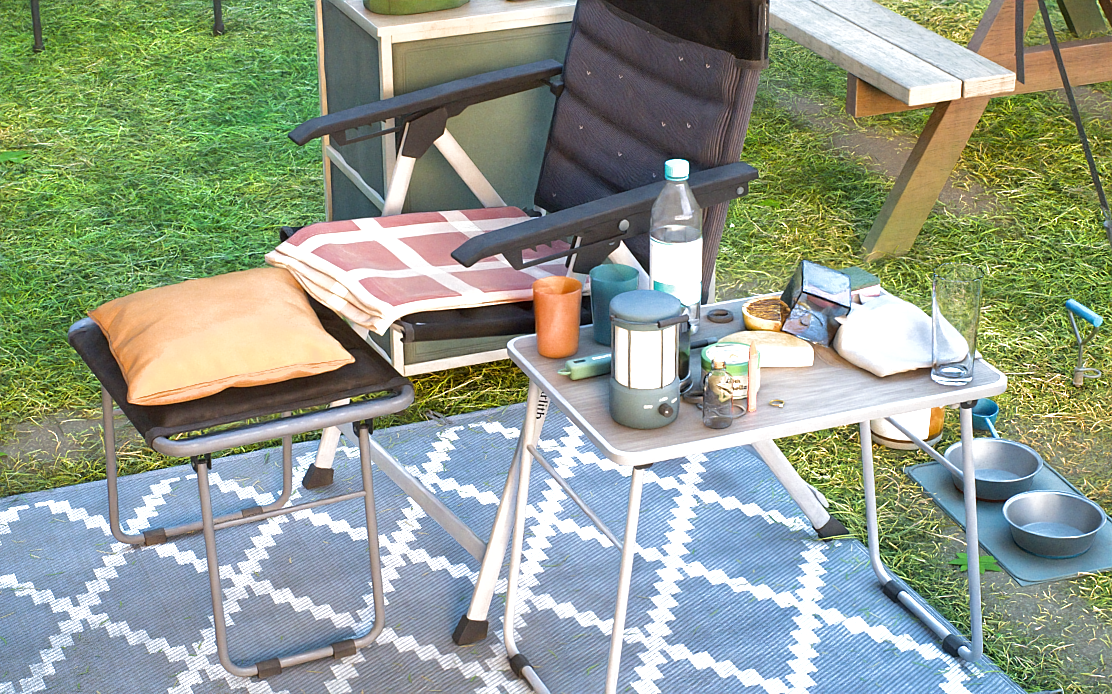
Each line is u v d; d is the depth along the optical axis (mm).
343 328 3701
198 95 6131
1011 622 3682
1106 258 5053
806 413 3206
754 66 3547
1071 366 4556
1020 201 5370
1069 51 5099
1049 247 5121
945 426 4300
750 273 4995
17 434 4318
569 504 4042
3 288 4870
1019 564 3843
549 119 4273
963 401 3271
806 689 3502
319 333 3478
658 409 3151
